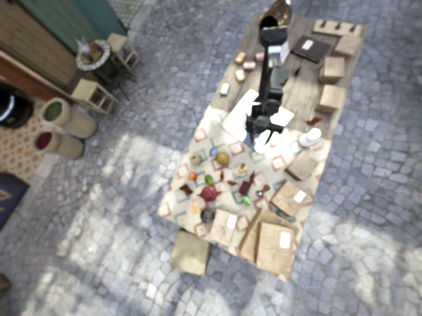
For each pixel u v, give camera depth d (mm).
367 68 1691
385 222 1345
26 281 1732
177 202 876
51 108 1656
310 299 1301
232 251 774
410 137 1467
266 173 836
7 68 1600
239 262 1448
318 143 831
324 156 811
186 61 2110
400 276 1246
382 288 1245
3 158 2217
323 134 839
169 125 1914
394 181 1407
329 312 1263
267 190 787
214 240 730
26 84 1762
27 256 1800
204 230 818
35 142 1694
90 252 1696
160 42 2269
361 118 1579
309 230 1419
